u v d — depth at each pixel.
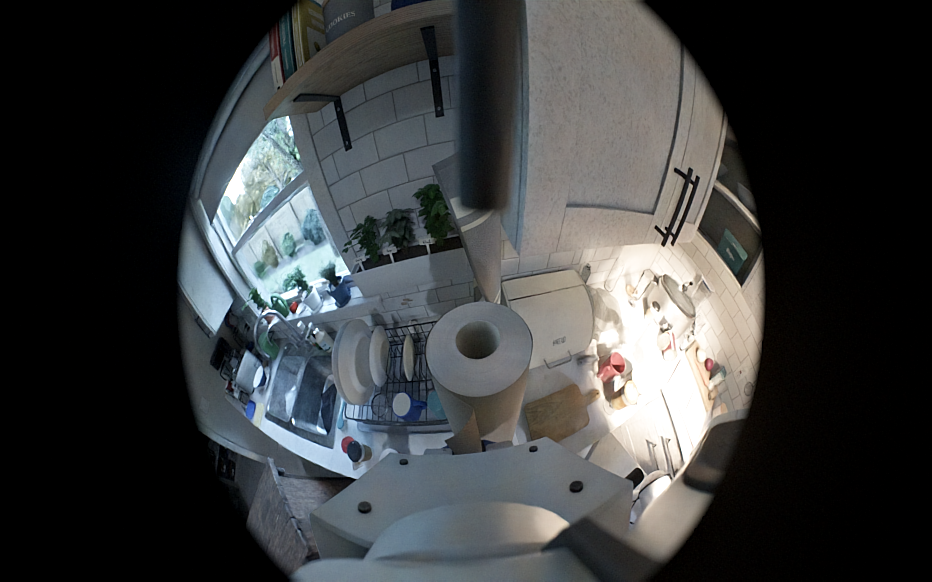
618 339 0.614
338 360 0.381
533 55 0.087
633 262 0.790
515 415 0.167
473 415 0.113
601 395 0.494
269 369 0.591
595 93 0.106
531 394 0.557
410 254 0.519
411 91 0.275
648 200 0.197
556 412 0.489
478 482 0.062
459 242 0.528
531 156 0.159
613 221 0.220
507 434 0.181
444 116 0.332
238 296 0.445
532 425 0.479
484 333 0.194
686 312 0.401
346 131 0.287
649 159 0.145
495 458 0.085
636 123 0.115
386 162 0.379
